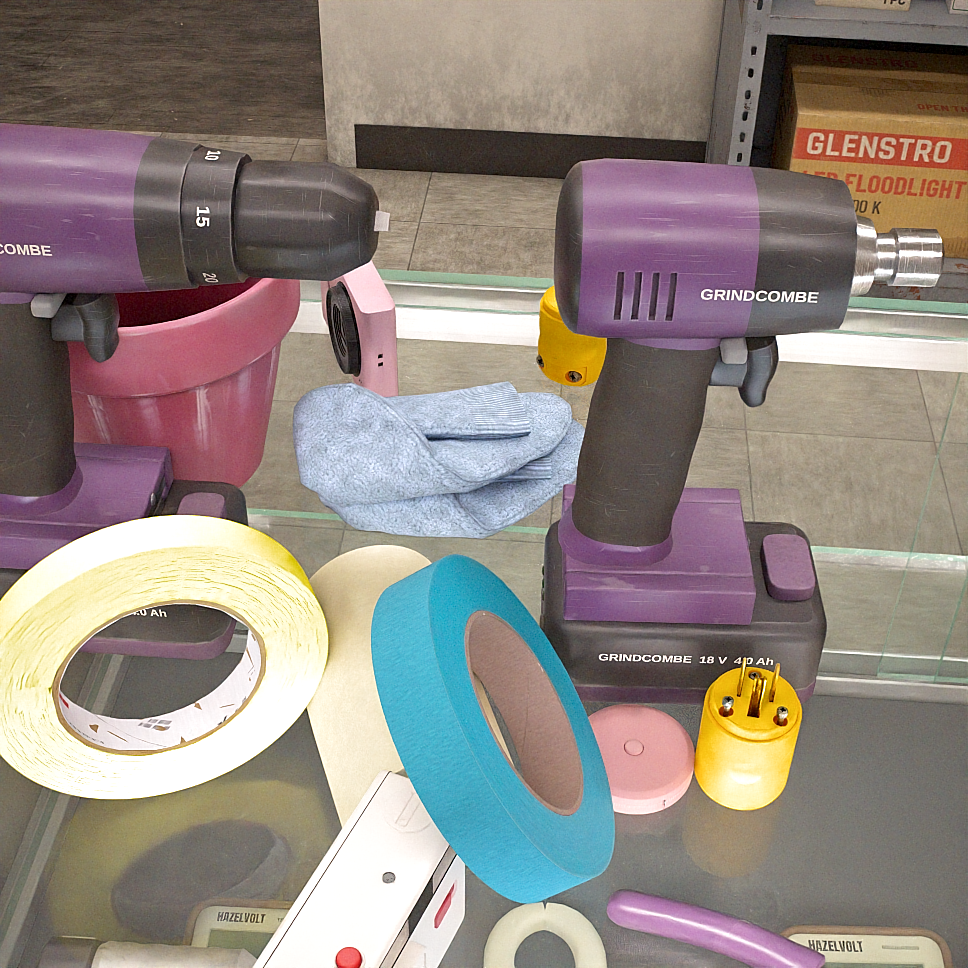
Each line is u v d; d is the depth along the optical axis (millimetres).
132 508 606
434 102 2879
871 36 2247
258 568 517
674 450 545
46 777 541
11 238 502
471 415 712
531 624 571
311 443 690
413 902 462
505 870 475
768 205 480
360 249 510
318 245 503
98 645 623
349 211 504
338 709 548
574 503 586
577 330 504
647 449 544
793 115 2459
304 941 449
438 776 464
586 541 579
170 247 503
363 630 560
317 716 565
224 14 3624
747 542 594
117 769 553
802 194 485
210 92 3266
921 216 2494
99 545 496
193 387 631
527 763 555
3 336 544
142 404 640
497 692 562
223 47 3463
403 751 468
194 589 511
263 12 3636
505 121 2892
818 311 493
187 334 613
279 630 540
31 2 3683
